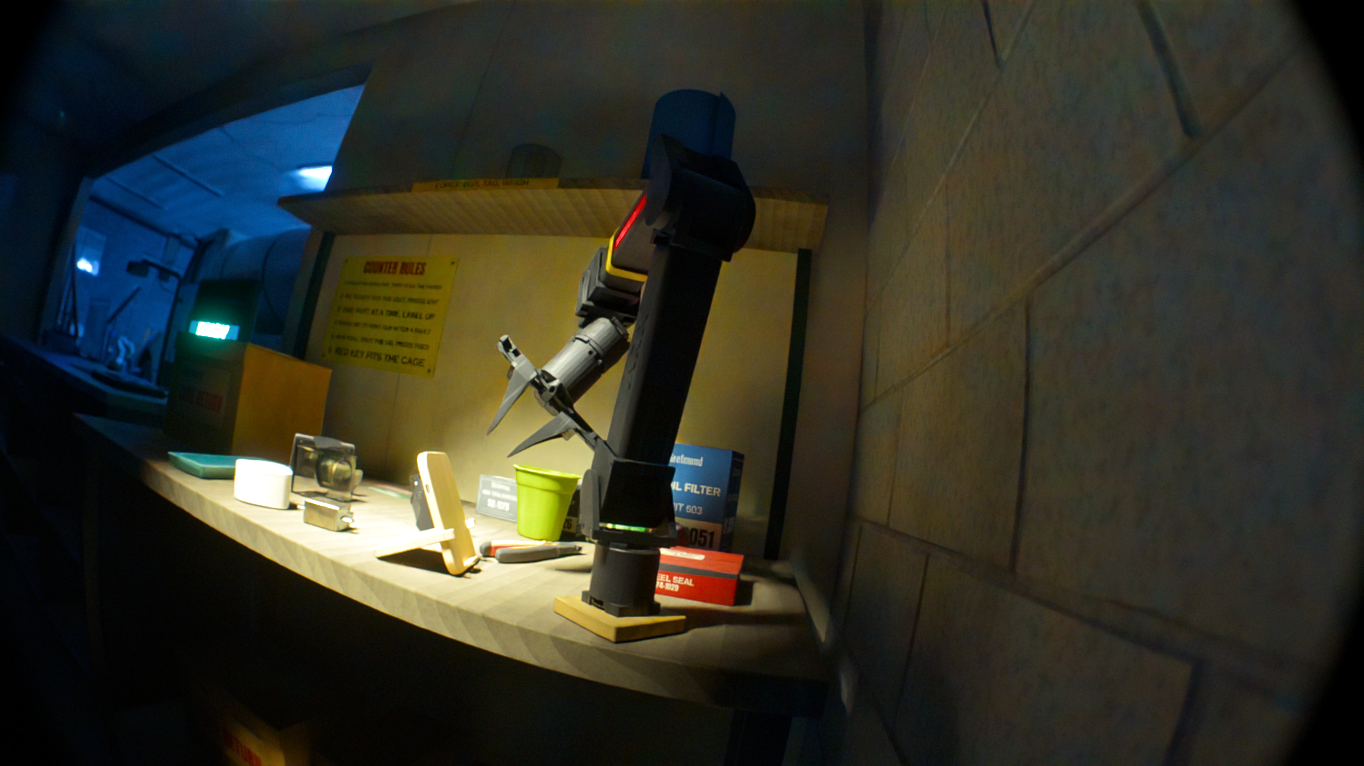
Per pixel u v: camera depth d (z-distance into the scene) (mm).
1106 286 228
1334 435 70
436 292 1291
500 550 637
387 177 1400
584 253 1248
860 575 813
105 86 1525
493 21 1457
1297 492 85
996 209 401
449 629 432
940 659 394
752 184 1216
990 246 416
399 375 1274
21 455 1081
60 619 812
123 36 1226
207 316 1347
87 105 1626
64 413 998
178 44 1423
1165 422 170
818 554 1057
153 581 903
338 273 1368
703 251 466
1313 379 82
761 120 1244
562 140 1318
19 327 1793
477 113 1385
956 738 313
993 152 402
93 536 629
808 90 1241
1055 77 270
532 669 1099
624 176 1269
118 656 733
